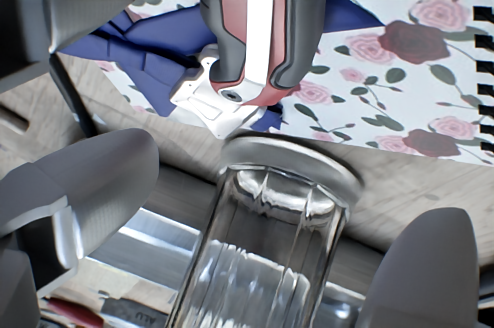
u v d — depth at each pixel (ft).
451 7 0.650
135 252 1.970
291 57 0.675
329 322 2.039
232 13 0.637
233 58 0.708
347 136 0.948
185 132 1.241
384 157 1.079
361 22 0.711
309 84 0.857
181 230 1.812
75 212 0.513
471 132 0.837
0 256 0.465
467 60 0.714
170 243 1.972
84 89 1.214
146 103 1.062
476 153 0.878
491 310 11.754
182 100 0.891
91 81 1.175
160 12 0.819
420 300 0.339
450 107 0.802
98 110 1.279
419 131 0.874
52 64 1.123
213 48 0.773
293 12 0.612
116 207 0.545
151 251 1.979
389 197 1.210
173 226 1.802
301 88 0.872
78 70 1.152
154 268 1.972
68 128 1.414
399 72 0.772
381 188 1.187
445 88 0.771
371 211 1.293
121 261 1.958
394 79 0.788
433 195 1.145
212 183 1.433
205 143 1.257
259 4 0.605
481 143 0.864
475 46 0.692
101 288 2.729
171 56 0.901
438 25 0.679
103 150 0.546
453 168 1.039
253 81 0.699
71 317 3.842
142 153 0.561
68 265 0.543
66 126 1.408
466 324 0.327
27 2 0.396
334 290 1.859
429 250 0.365
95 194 0.523
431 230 0.380
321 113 0.914
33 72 0.422
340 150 1.107
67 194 0.511
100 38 0.894
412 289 0.344
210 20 0.660
